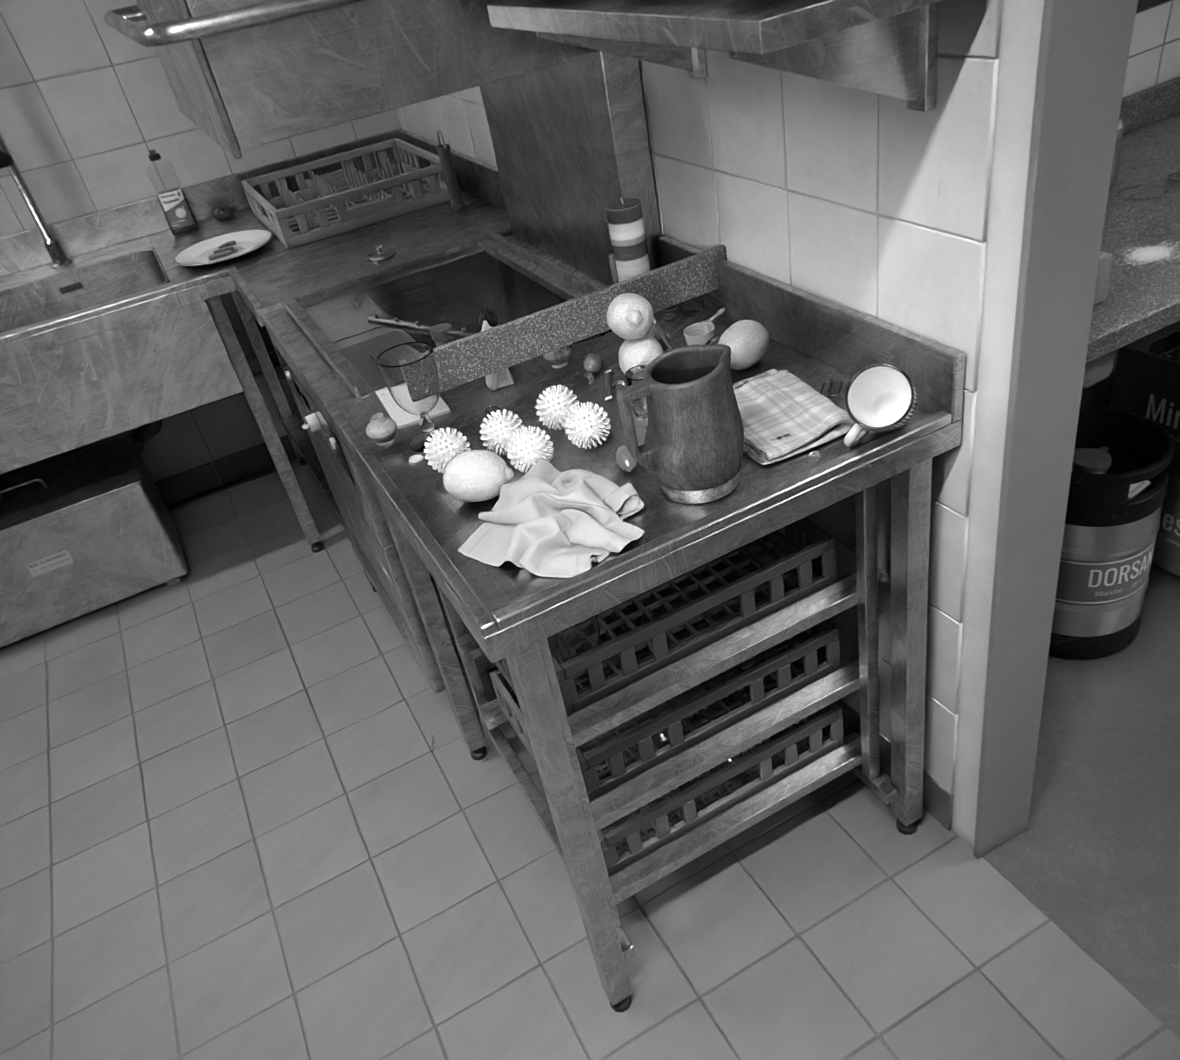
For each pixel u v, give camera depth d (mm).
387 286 2274
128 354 2453
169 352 2495
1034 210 1092
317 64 1465
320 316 2234
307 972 1788
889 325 1369
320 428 1980
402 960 1774
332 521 3105
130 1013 1784
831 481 1258
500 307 2427
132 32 1396
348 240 2562
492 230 2423
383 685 2404
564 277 2033
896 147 1242
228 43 1402
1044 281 1152
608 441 1441
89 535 2767
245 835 2083
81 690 2600
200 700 2480
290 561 2950
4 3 2607
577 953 1725
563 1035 1610
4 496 2821
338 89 1493
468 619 1156
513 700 1889
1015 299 1174
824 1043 1530
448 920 1825
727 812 1689
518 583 1185
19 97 2698
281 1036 1695
